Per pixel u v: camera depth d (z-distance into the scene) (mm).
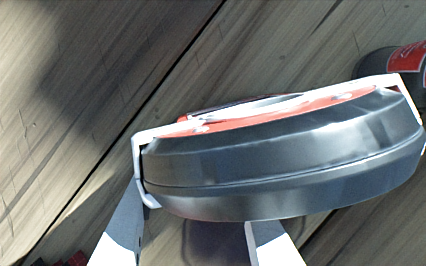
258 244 128
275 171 97
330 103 107
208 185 106
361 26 240
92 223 274
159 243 264
